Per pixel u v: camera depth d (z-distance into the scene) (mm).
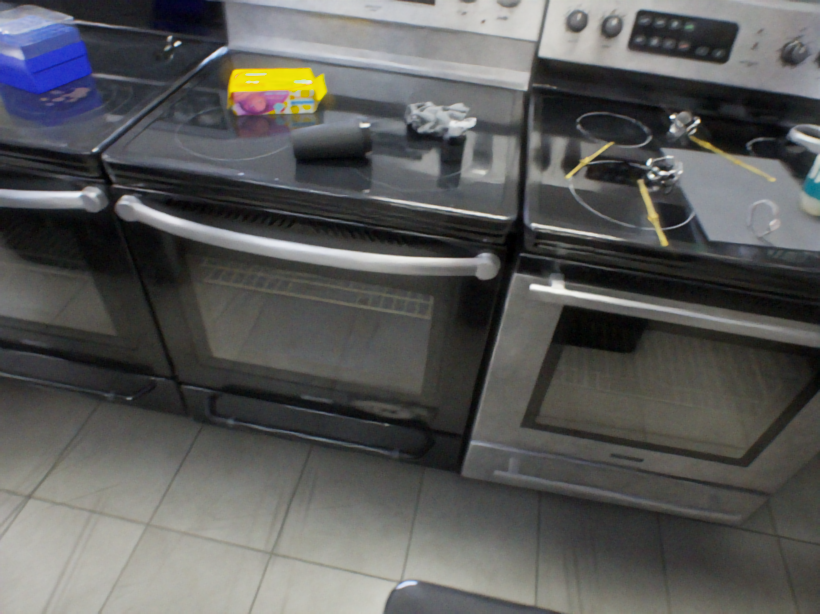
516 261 1004
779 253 944
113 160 997
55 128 1061
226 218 1054
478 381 1396
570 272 997
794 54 1172
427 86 1329
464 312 1118
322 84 1196
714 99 1311
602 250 946
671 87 1311
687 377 1556
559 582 1401
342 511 1494
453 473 1601
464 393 1294
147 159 1001
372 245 1041
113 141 1052
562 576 1413
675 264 940
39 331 1427
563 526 1509
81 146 1018
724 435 1422
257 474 1551
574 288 1022
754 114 1316
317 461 1595
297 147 1007
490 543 1461
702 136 1253
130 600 1295
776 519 1569
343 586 1356
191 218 1068
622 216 987
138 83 1229
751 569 1460
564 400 1465
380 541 1443
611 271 980
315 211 1004
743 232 975
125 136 1055
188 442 1606
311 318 1610
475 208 965
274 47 1404
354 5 1280
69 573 1327
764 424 1209
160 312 1277
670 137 1235
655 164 1118
